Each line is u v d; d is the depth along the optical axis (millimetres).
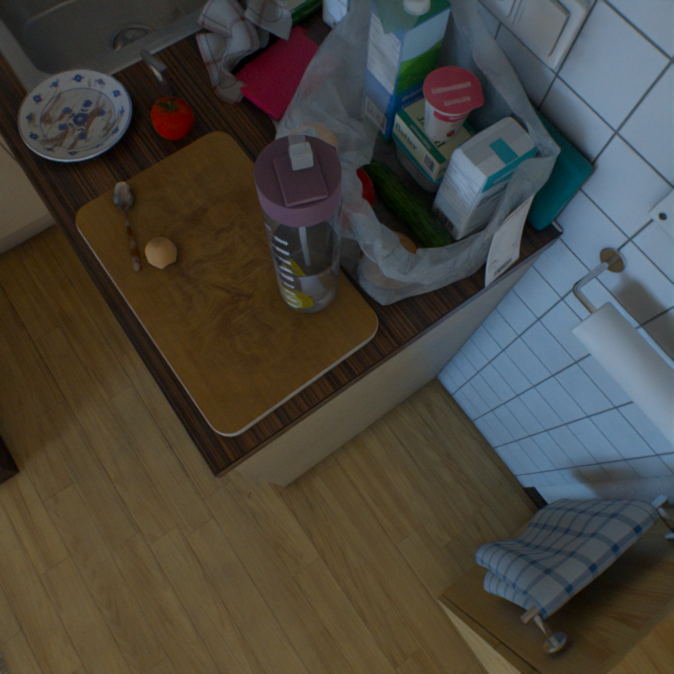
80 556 1458
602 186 645
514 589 903
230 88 805
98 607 1420
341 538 1483
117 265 704
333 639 1405
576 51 569
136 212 729
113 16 1068
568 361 939
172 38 844
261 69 815
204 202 736
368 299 715
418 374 1202
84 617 1412
